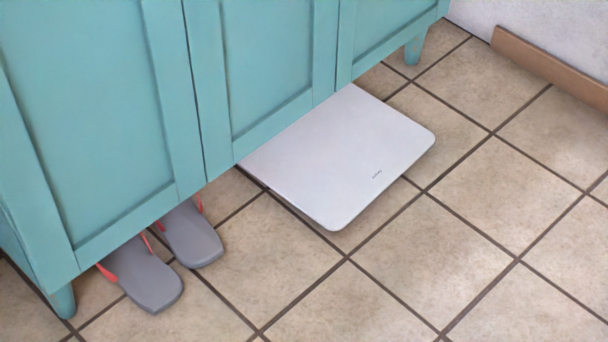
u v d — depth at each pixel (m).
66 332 1.258
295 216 1.407
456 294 1.307
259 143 1.319
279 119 1.323
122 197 1.147
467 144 1.519
